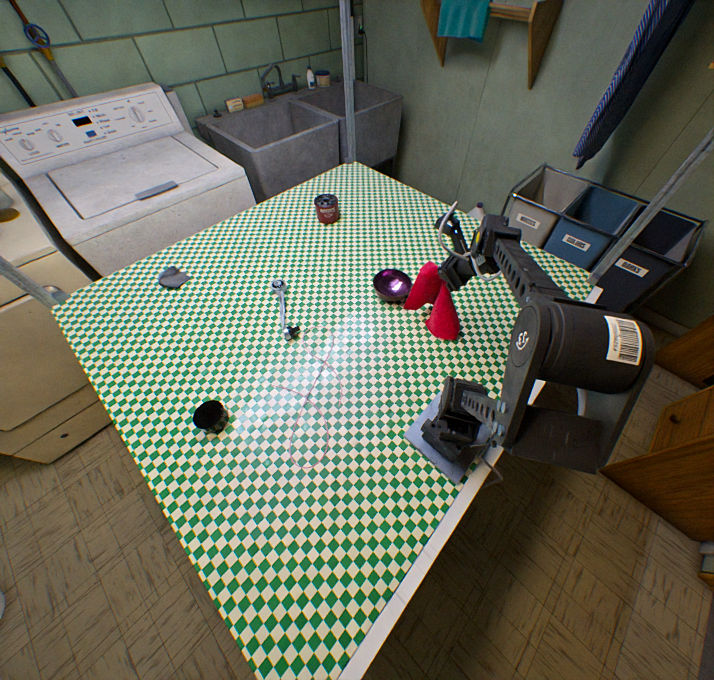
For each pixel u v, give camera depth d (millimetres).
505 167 2026
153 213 1117
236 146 1533
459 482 669
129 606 1114
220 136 1593
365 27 2123
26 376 1100
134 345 868
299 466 680
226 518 621
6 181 1157
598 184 1569
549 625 1103
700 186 1451
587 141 1240
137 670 1020
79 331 894
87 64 1316
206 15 1507
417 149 2416
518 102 1759
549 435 248
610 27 1353
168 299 975
